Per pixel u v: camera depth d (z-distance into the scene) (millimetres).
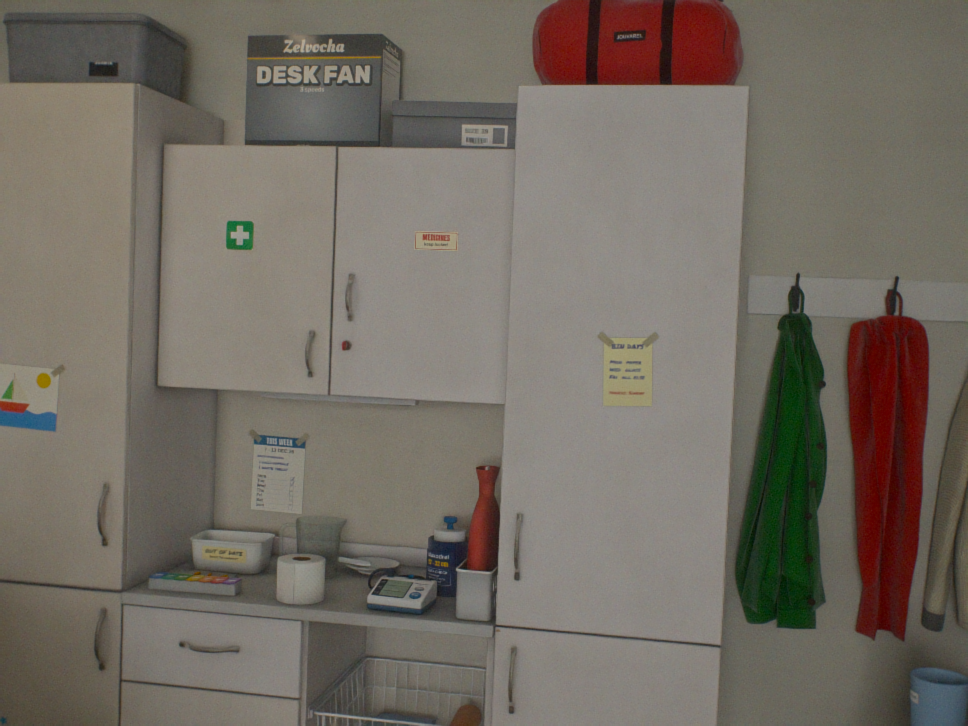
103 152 2720
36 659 2805
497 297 2700
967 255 2865
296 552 3208
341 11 3141
